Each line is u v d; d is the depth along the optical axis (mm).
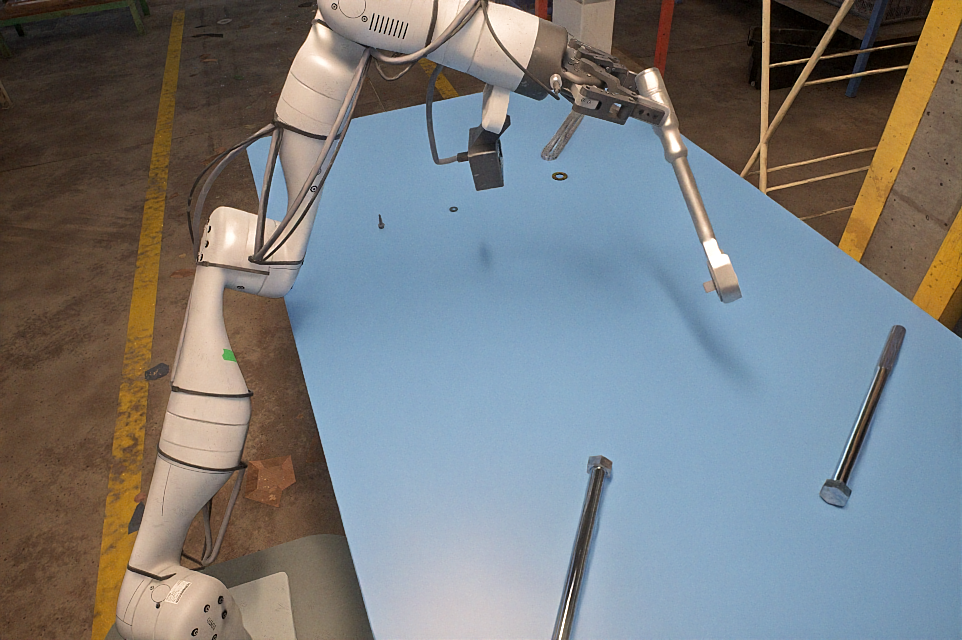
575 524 616
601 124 1234
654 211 1006
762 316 820
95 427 1697
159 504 698
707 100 3025
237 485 751
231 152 655
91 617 1316
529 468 666
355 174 1130
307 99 626
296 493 1525
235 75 3499
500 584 576
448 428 708
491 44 604
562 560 590
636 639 535
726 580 569
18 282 2190
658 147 1159
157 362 1871
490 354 790
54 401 1772
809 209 2320
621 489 643
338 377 771
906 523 600
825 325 803
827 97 3012
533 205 1032
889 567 569
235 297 2078
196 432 692
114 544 1440
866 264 1018
